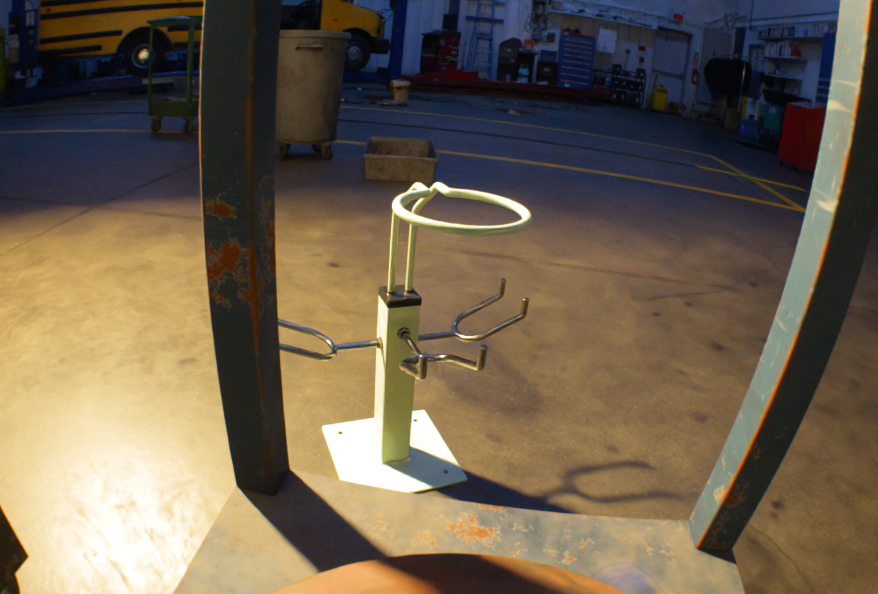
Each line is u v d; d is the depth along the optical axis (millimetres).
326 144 2970
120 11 7229
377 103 6180
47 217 1799
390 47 9607
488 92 9280
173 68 12729
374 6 12370
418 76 8561
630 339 1359
